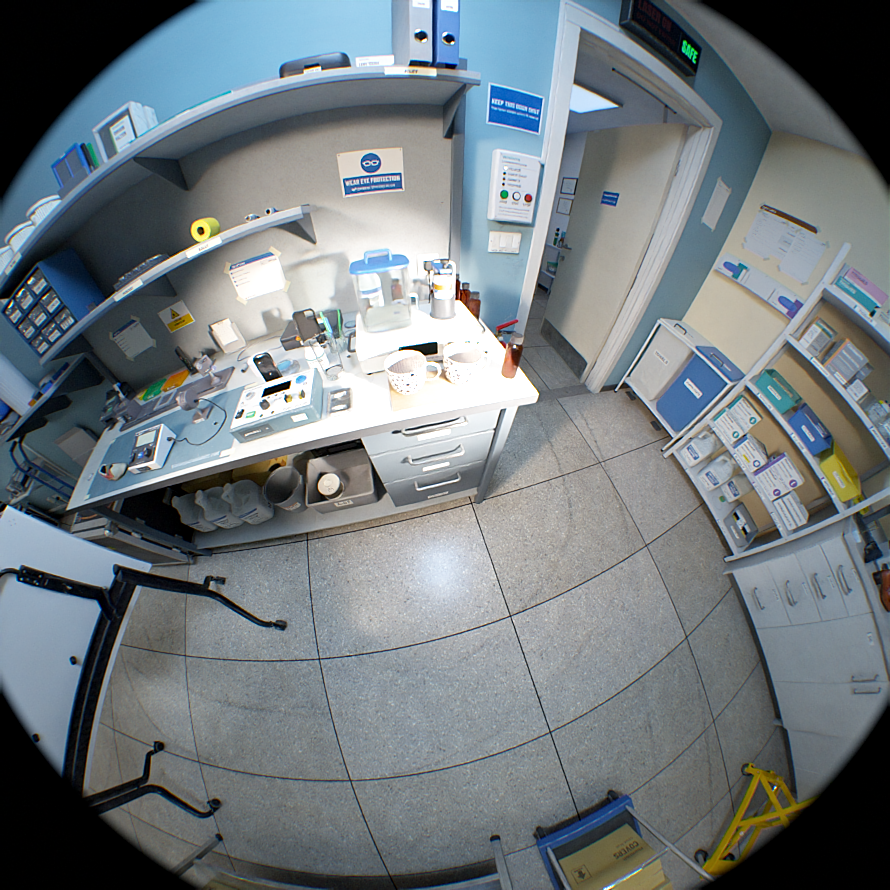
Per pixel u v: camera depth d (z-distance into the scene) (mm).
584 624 950
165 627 725
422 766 559
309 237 593
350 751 575
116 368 534
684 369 1258
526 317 1154
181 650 681
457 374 562
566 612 995
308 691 731
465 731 672
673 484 1409
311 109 257
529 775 511
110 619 267
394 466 805
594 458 1543
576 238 1501
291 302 756
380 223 633
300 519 1124
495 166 529
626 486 1412
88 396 522
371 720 686
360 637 924
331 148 383
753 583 738
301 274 686
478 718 711
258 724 567
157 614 753
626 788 364
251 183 374
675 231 771
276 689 705
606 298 1441
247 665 744
